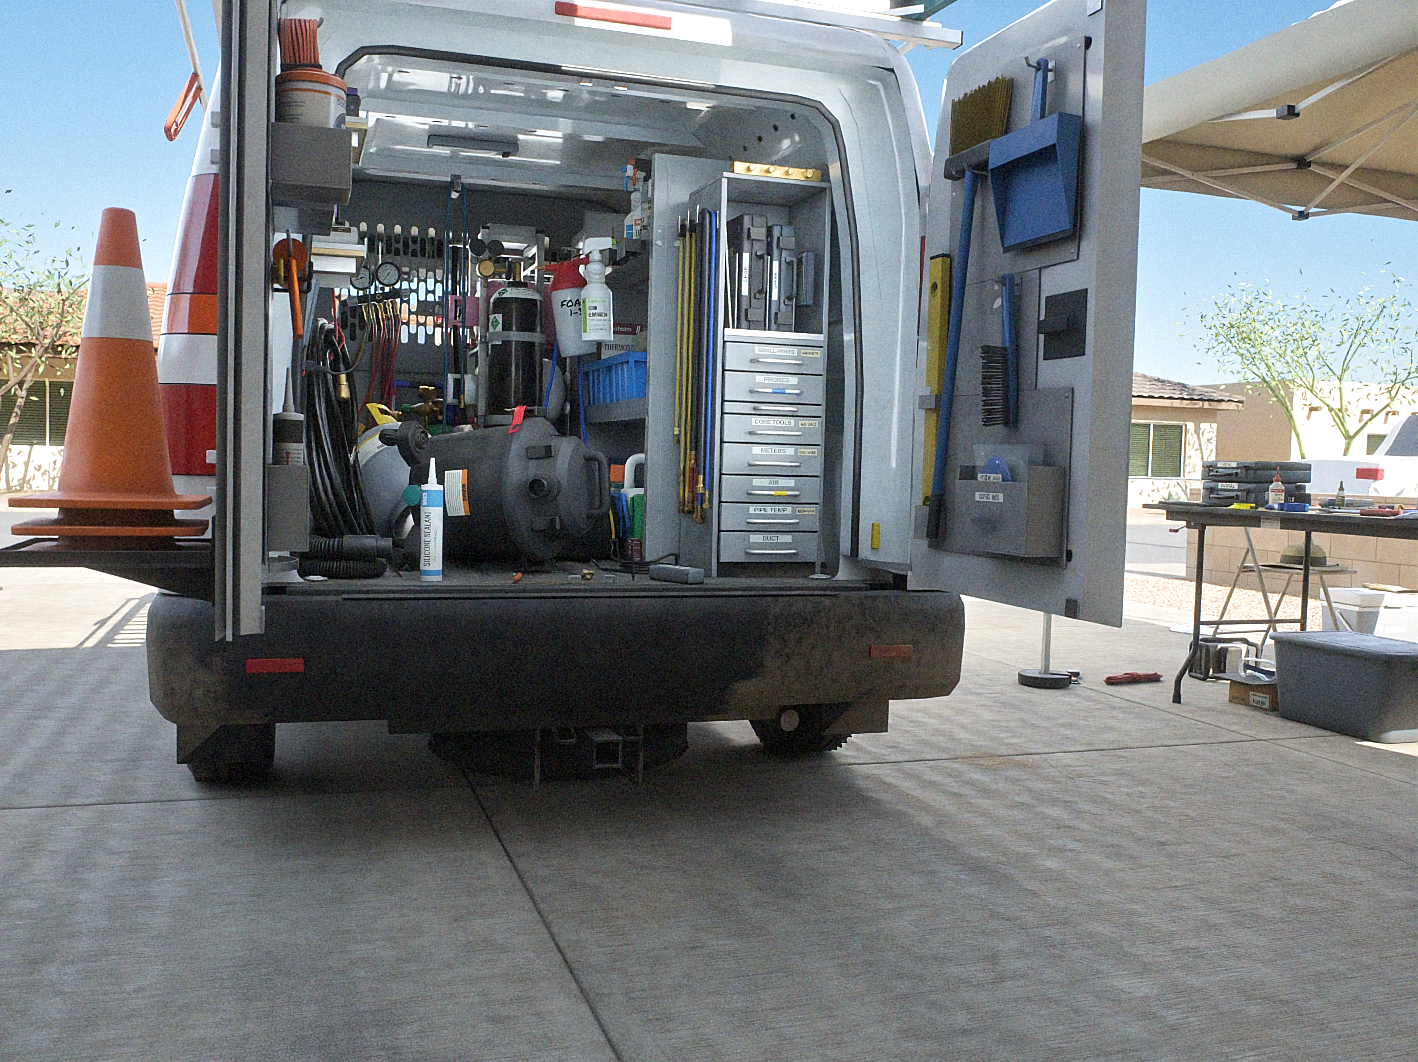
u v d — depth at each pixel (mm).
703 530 3133
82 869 2498
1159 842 2888
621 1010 1933
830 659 2875
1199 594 4661
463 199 4146
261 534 1791
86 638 5520
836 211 3036
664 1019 1906
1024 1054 1817
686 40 2751
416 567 3026
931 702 4562
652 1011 1933
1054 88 2315
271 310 2097
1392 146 5214
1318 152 5172
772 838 2852
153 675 2501
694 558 3200
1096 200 2200
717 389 3047
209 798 3050
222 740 2875
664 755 2994
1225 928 2343
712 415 3073
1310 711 4286
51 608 6502
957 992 2031
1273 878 2642
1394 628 5746
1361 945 2266
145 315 1928
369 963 2083
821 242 3137
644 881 2536
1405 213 5502
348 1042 1798
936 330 2681
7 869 2481
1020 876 2624
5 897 2326
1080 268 2245
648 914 2350
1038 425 2361
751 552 3045
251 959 2083
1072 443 2266
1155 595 8806
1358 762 3746
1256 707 4598
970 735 4011
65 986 1949
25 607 6511
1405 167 5410
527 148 4006
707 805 3113
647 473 3332
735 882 2544
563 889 2475
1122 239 2196
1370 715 4038
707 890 2492
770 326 3102
